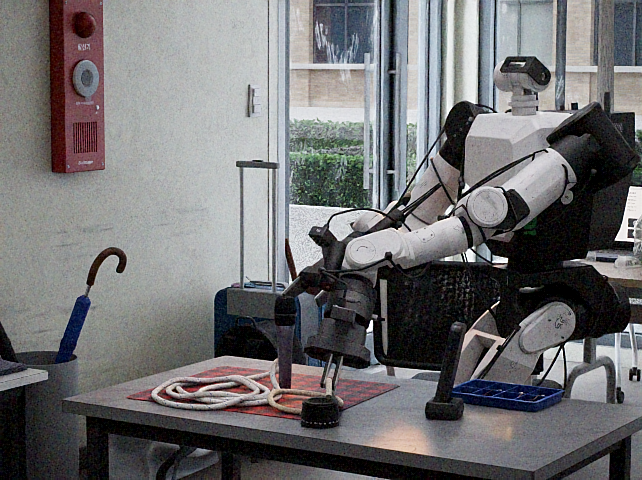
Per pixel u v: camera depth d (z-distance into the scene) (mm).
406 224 3626
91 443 3169
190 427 2992
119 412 3079
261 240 6273
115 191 5507
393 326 4269
